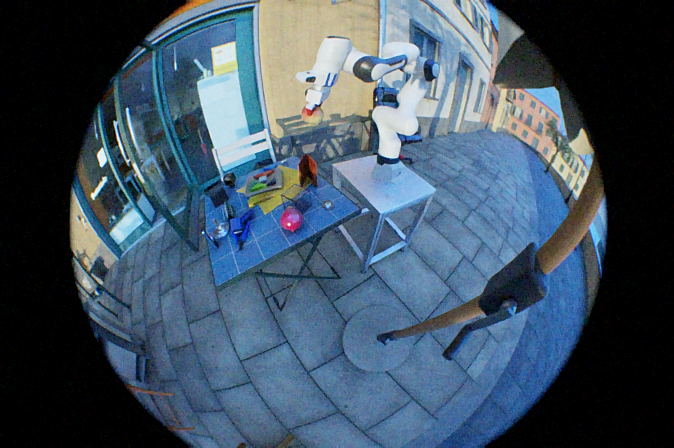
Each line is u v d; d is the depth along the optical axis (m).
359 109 2.007
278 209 0.646
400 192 0.823
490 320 0.135
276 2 0.424
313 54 1.159
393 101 1.818
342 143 2.243
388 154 0.771
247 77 1.264
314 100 0.440
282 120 1.582
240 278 0.463
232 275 0.453
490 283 0.181
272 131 1.802
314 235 0.565
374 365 0.740
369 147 2.551
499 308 0.126
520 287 0.105
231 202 0.681
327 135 2.020
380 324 0.907
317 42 1.053
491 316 0.135
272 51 0.936
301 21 0.760
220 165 1.010
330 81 0.392
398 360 0.749
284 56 1.042
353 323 0.931
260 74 1.257
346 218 0.620
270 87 1.237
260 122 1.794
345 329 0.910
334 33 1.018
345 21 0.905
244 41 0.858
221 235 0.541
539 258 0.093
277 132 1.650
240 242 0.529
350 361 0.776
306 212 0.635
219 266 0.470
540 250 0.095
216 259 0.486
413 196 0.805
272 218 0.614
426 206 0.936
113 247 0.853
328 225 0.593
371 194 0.807
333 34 1.026
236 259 0.492
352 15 0.842
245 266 0.478
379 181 0.882
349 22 0.929
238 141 1.020
